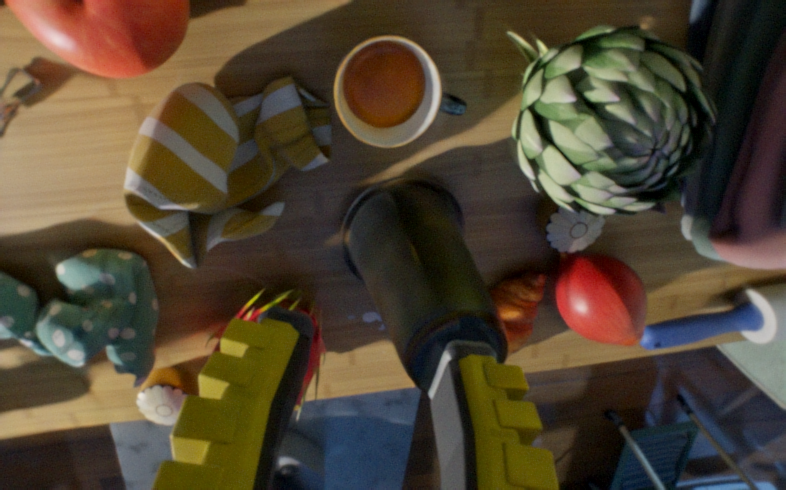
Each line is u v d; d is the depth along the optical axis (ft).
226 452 0.292
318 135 1.122
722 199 1.067
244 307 1.214
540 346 1.558
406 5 1.024
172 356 1.393
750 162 0.969
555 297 1.466
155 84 1.035
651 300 1.523
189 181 0.934
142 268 1.210
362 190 1.216
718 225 1.071
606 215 1.345
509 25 1.069
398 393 2.099
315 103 1.083
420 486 6.224
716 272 1.503
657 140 0.778
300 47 1.038
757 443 6.775
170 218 0.980
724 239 1.059
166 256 1.237
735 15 0.978
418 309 0.853
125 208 1.161
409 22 1.041
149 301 1.220
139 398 1.357
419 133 0.979
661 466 5.996
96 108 1.042
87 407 1.448
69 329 1.078
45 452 5.136
